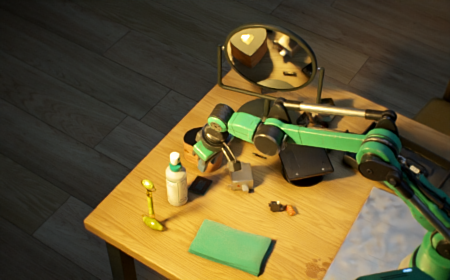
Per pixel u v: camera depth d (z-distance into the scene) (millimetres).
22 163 2619
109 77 2918
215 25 3137
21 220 2452
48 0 3250
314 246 1493
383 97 2853
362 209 1542
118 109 2800
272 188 1592
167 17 3171
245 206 1560
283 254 1480
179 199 1539
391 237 1495
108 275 2314
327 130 1269
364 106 1760
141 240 1500
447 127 2100
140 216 1541
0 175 2581
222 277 1443
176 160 1466
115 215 1542
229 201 1568
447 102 2171
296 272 1452
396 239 1491
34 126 2740
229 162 1386
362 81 2912
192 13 3191
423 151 1642
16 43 3056
